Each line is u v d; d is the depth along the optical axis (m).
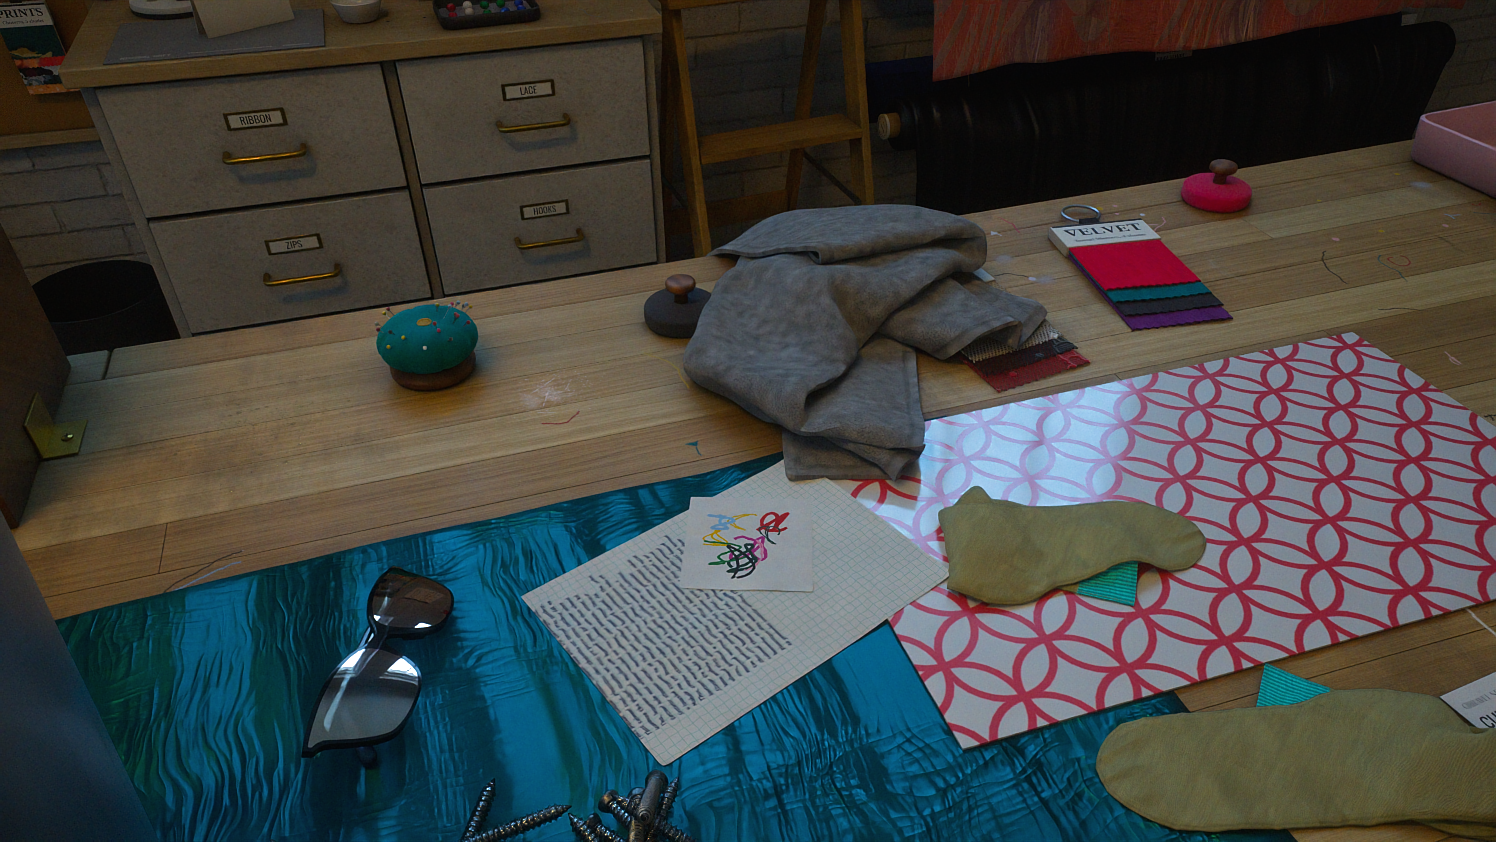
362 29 1.799
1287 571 0.633
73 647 0.596
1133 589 0.616
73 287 2.224
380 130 1.836
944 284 0.843
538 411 0.769
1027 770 0.527
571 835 0.500
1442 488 0.691
